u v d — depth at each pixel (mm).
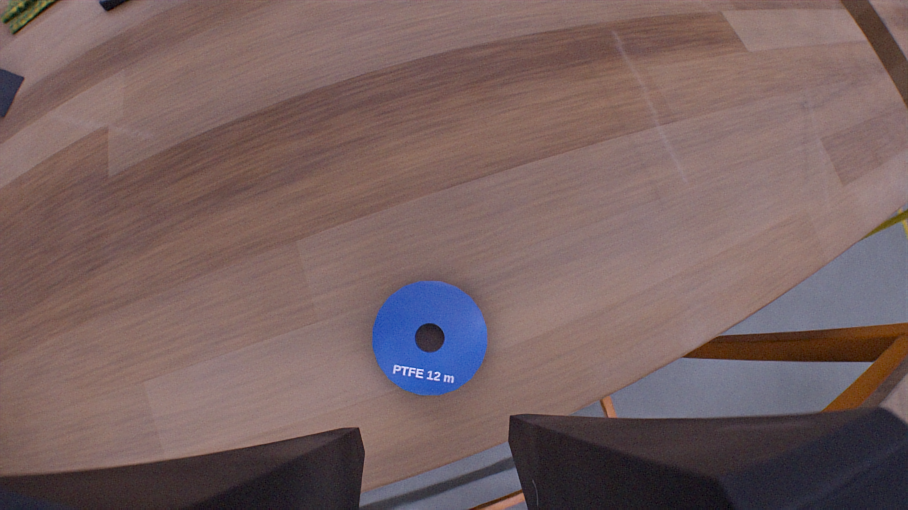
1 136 182
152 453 155
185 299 173
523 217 194
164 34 206
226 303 175
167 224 180
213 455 52
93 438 152
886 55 306
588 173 202
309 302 178
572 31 224
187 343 169
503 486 982
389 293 182
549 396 177
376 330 164
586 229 196
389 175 194
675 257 196
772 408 1075
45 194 177
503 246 191
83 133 187
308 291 179
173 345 168
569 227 195
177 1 212
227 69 202
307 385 170
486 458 997
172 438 158
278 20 211
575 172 202
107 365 161
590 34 224
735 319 192
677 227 200
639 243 196
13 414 147
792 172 217
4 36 201
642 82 219
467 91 208
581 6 230
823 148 226
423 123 202
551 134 206
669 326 188
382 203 191
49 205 176
